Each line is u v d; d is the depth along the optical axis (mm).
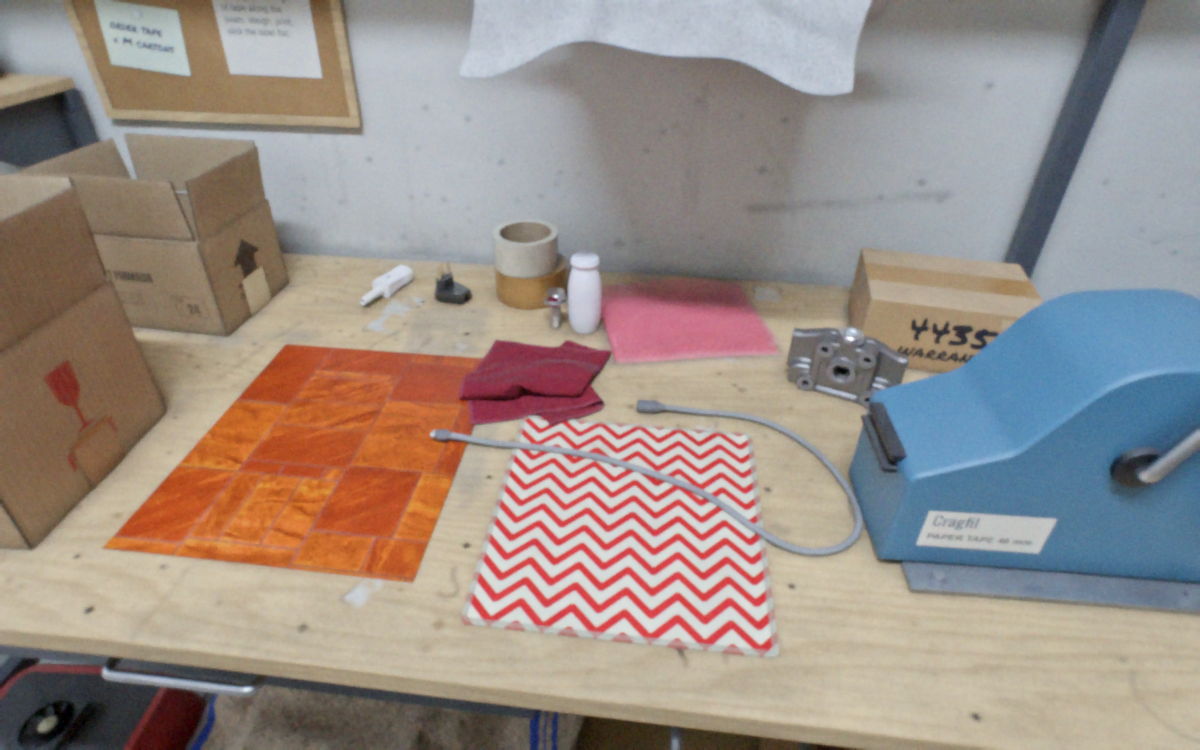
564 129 966
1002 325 781
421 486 665
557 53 912
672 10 568
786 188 973
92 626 535
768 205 990
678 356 858
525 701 501
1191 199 914
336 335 900
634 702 486
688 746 1160
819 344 763
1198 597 548
